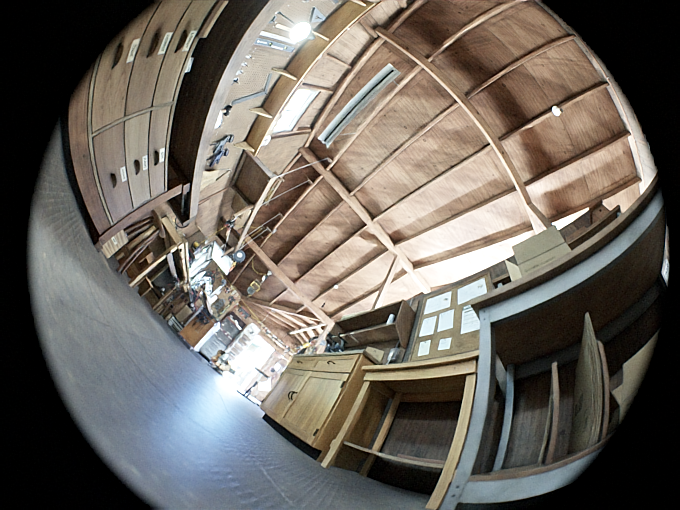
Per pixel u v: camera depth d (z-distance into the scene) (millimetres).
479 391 424
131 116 296
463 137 2001
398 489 533
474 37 912
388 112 2328
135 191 617
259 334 6488
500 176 2012
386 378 1057
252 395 5151
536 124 1239
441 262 3446
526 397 581
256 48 830
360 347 2240
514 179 1680
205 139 800
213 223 3111
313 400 1238
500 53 888
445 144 2216
